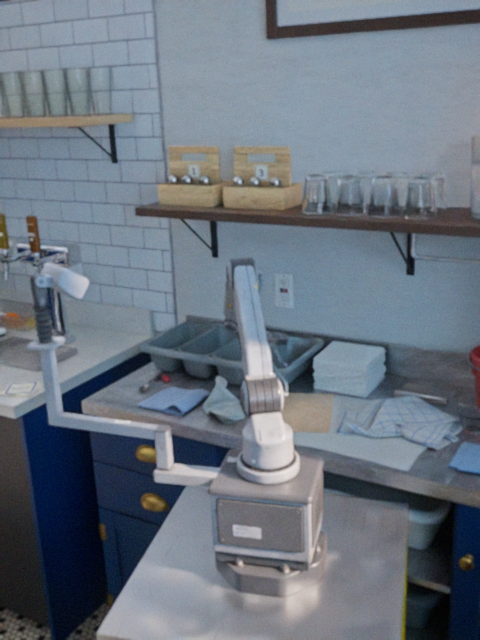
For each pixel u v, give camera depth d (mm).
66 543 2423
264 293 2424
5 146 2826
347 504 1708
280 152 2102
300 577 1416
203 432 1954
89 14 2455
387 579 1445
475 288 2064
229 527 1409
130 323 2731
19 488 2303
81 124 2292
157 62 2371
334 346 2242
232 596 1417
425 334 2180
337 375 2131
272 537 1392
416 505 2069
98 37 2463
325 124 2148
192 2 2251
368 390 2119
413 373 2212
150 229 2587
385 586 1426
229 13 2200
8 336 2770
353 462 1746
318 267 2295
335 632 1312
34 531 2329
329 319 2329
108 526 2273
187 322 2534
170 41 2329
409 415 1917
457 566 1687
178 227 2523
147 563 1526
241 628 1332
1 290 3043
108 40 2447
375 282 2213
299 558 1395
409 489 1686
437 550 1875
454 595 1714
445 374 2161
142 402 2124
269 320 2444
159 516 2144
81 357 2517
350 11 2005
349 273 2247
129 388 2237
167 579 1474
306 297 2348
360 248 2205
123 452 2142
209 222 2452
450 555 1853
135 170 2545
